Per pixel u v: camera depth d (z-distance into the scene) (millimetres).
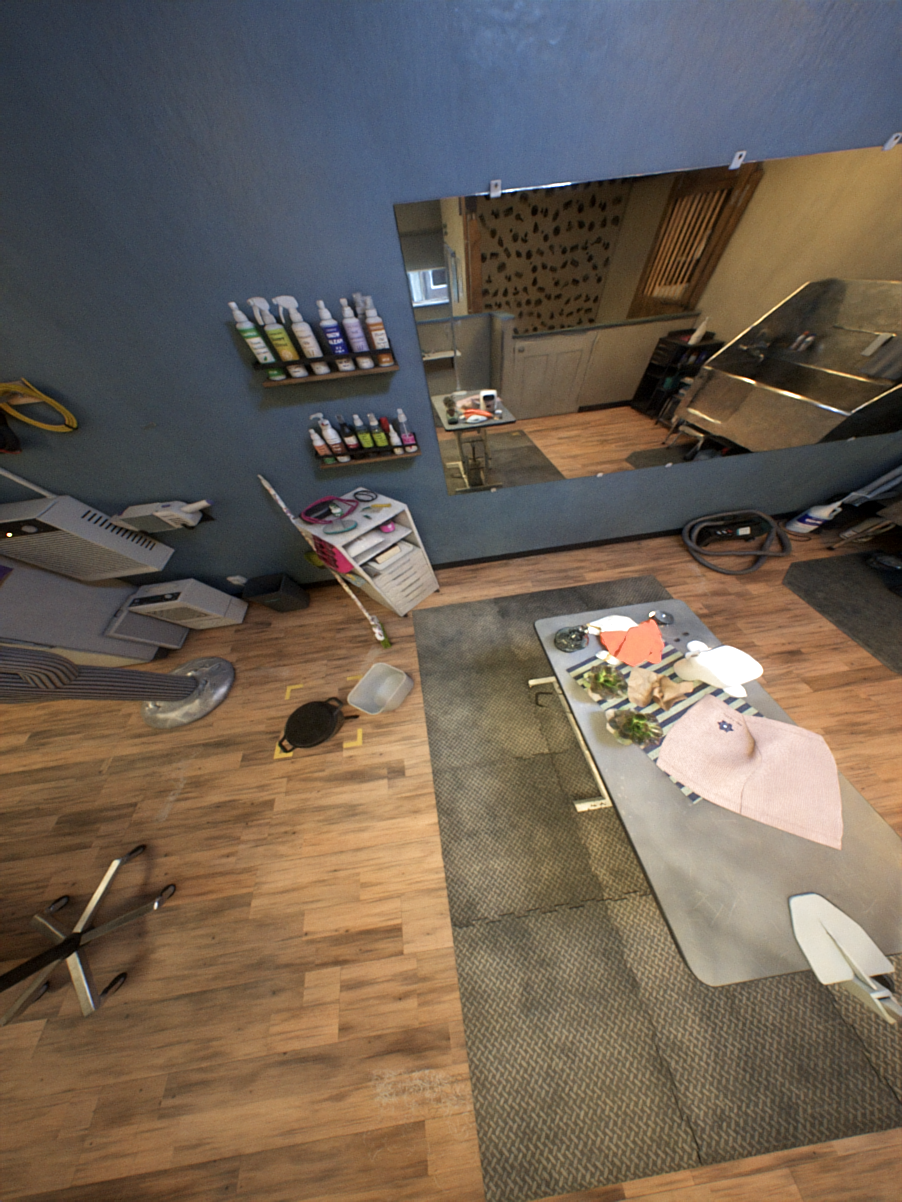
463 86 536
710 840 595
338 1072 893
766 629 1723
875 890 535
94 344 786
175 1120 863
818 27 534
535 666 1679
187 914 1142
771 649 1643
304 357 881
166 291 716
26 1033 987
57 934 1055
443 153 597
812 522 2105
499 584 2114
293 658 1850
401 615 1907
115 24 452
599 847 1166
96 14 444
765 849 581
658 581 2012
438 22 484
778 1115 793
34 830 1362
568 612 1900
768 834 594
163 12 449
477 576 2182
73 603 1532
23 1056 958
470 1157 794
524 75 535
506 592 2060
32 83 481
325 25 474
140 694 1453
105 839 1318
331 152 578
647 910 1049
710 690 781
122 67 480
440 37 495
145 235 636
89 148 538
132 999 1016
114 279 686
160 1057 936
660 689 772
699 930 521
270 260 695
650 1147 779
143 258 664
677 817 622
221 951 1072
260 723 1601
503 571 2194
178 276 697
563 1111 821
